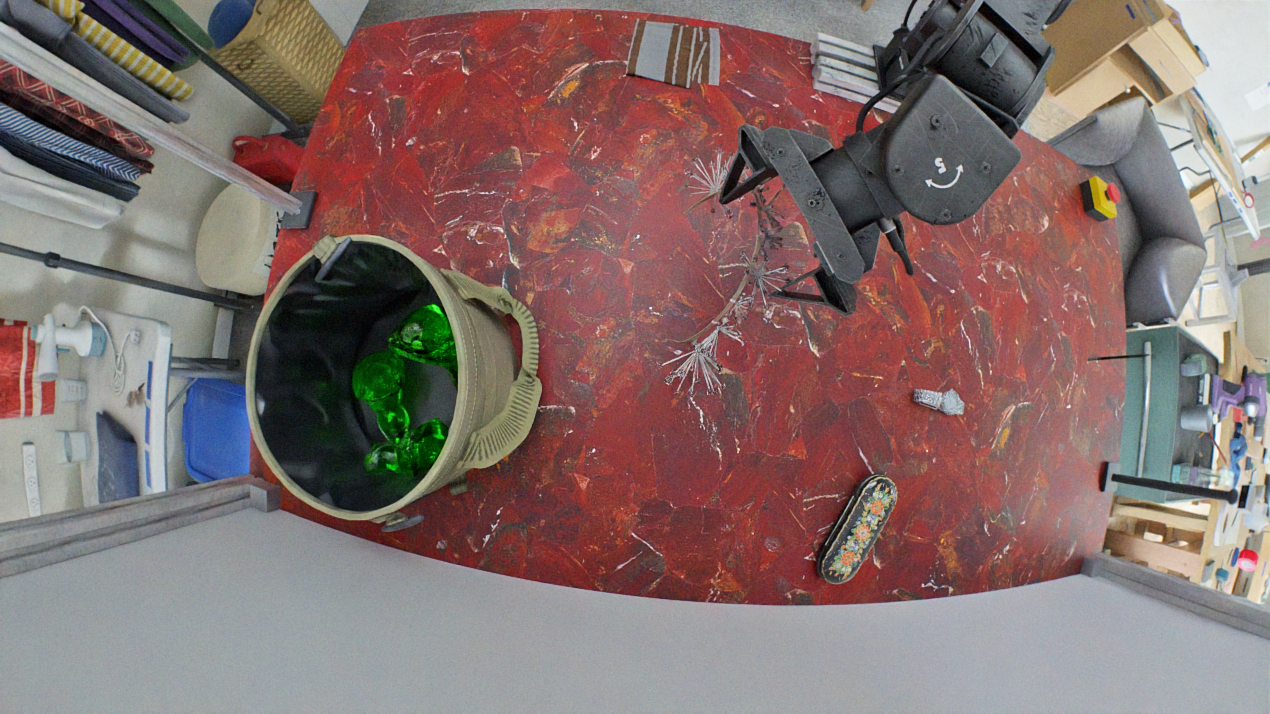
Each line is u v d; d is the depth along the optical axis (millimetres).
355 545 500
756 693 330
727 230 544
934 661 356
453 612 408
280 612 299
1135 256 904
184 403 1040
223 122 1036
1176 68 574
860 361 539
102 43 250
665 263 542
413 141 549
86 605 138
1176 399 535
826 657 391
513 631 398
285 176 1167
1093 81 1048
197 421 1049
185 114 583
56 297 496
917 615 476
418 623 368
